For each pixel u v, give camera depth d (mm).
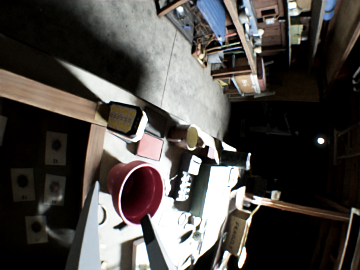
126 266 415
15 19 437
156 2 1306
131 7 1088
